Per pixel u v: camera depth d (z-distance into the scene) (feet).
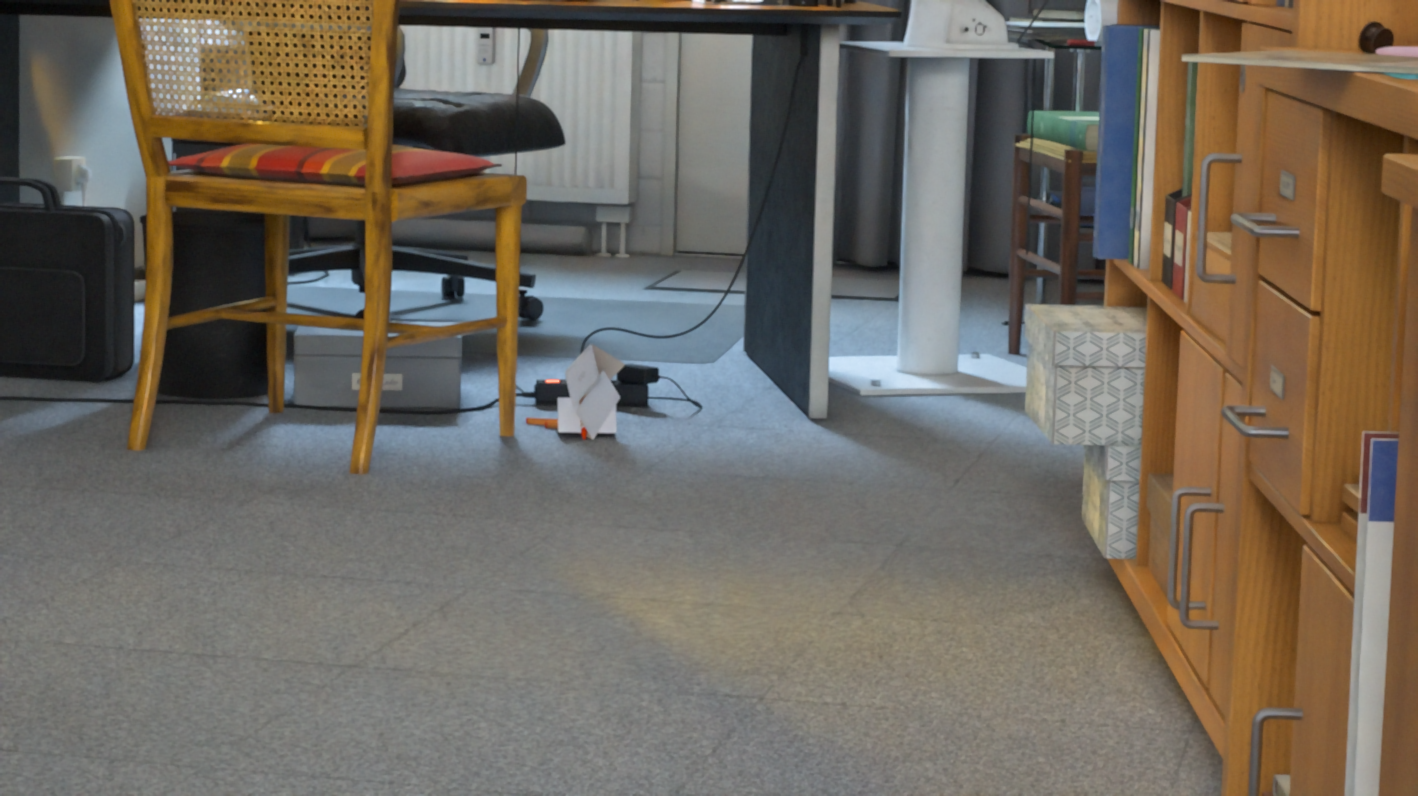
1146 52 14.571
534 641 13.854
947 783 11.787
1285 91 9.926
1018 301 23.103
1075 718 12.785
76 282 20.602
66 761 11.762
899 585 15.196
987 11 21.500
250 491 17.119
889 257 28.375
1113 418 14.518
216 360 20.125
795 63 20.633
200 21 26.899
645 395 20.307
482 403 20.288
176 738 12.120
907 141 21.648
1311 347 9.496
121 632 13.813
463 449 18.591
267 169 18.142
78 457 17.994
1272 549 10.557
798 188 20.470
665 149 28.849
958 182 21.620
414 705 12.708
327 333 20.014
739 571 15.415
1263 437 9.796
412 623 14.132
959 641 14.071
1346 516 9.362
